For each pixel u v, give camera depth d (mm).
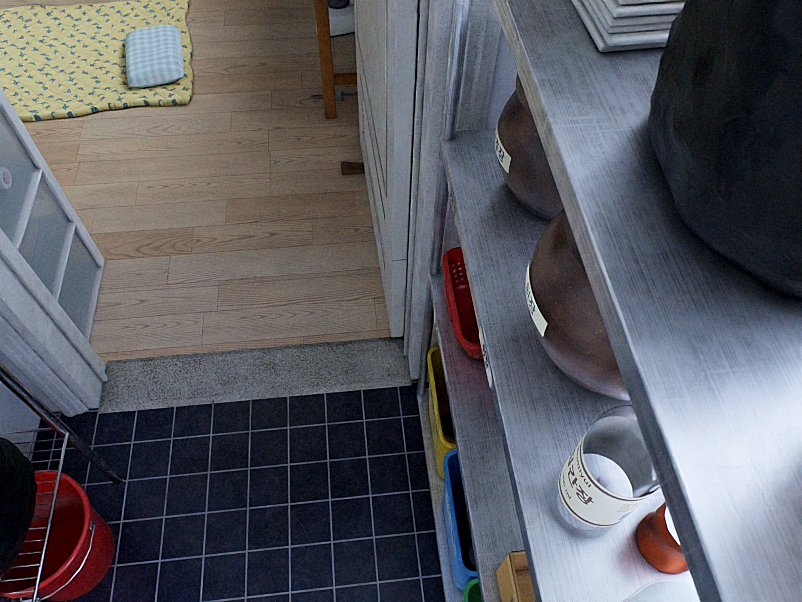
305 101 2401
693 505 305
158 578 1443
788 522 301
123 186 2133
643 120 464
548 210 809
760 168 318
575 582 600
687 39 368
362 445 1632
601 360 592
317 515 1529
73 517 1512
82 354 1586
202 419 1664
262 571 1455
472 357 1124
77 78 2433
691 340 358
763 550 294
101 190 2121
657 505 643
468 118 984
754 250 352
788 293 361
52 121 2311
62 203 1696
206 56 2547
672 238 400
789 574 288
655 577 604
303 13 2732
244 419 1666
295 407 1688
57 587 1284
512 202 877
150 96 2365
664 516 563
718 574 287
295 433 1647
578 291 585
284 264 1959
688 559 309
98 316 1839
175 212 2072
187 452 1612
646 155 443
